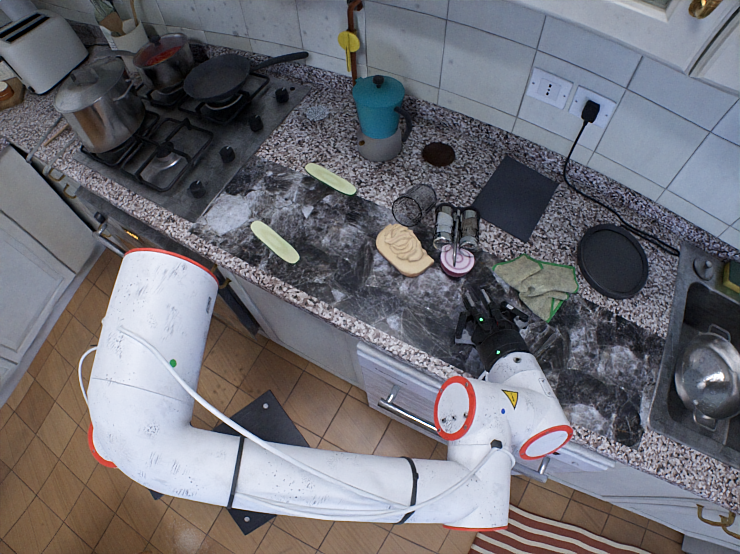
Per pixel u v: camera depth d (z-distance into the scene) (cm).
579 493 144.6
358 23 90.9
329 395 165.9
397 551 139.0
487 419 47.2
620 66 67.6
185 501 146.7
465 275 87.0
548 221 92.5
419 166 99.6
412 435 158.4
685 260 87.3
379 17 86.8
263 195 96.9
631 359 77.9
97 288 188.5
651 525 135.5
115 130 96.5
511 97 89.1
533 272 82.1
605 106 76.4
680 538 132.3
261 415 161.4
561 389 76.2
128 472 33.8
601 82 73.1
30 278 151.2
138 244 119.6
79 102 85.3
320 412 163.1
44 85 120.8
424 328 82.4
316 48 104.0
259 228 92.3
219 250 91.1
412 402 106.0
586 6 35.4
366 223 92.8
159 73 105.0
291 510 35.1
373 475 41.0
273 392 166.6
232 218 94.5
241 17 104.2
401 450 156.0
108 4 121.1
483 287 85.8
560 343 80.1
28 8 128.5
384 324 82.9
